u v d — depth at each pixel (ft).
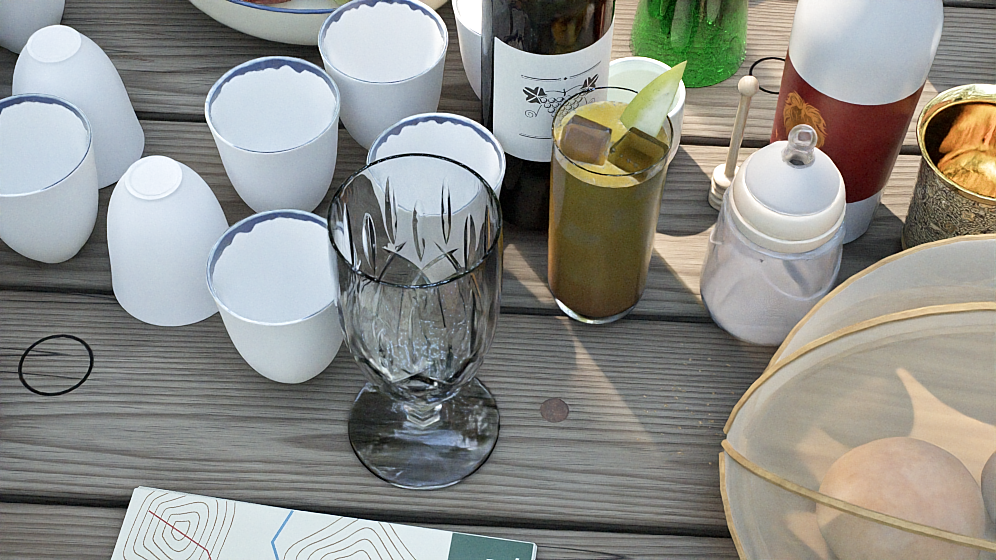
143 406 2.934
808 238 2.790
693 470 2.870
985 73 3.510
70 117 3.008
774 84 3.477
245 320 2.689
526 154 2.999
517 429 2.917
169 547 2.737
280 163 2.951
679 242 3.197
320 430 2.909
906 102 2.861
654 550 2.769
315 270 2.930
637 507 2.821
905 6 2.698
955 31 3.591
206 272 2.749
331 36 3.166
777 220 2.763
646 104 2.730
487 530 2.788
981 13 3.629
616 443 2.902
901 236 3.145
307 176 3.020
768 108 3.432
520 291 3.114
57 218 2.947
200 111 3.400
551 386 2.977
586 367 3.005
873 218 3.196
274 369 2.833
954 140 3.059
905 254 2.681
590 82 2.879
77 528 2.776
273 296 2.977
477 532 2.785
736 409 2.679
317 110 3.132
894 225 3.235
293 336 2.729
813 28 2.781
